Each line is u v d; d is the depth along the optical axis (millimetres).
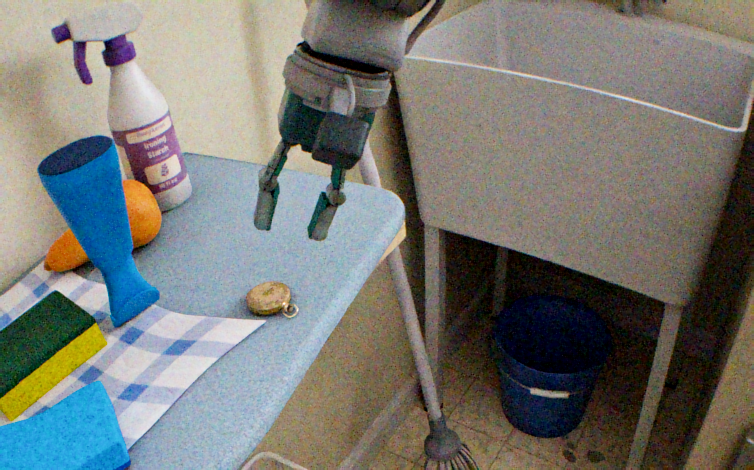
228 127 779
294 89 375
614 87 1104
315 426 1287
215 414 460
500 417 1572
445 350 1661
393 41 343
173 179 620
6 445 432
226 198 641
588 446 1483
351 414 1394
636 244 923
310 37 343
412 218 1274
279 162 424
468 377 1663
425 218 1159
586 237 975
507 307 1454
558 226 993
